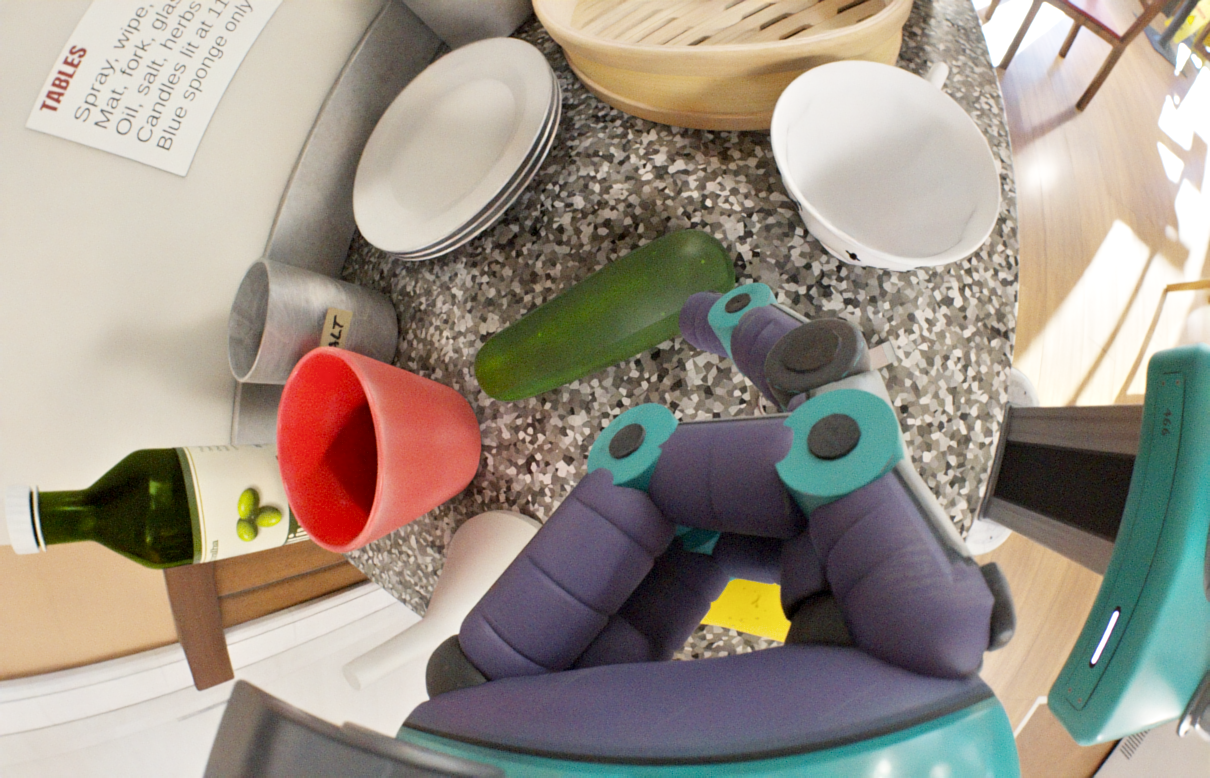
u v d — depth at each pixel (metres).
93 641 0.105
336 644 0.421
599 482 0.053
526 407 0.240
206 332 0.211
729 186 0.204
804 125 0.148
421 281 0.275
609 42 0.163
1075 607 0.602
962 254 0.105
